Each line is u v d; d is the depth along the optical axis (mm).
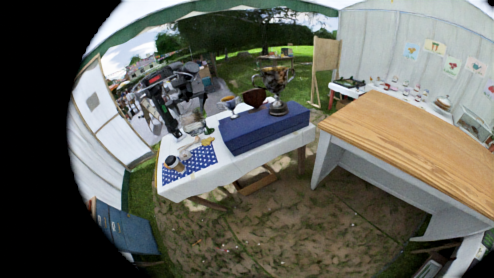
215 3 561
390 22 997
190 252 346
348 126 469
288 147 680
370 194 1009
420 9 536
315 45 1527
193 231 560
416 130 458
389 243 557
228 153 540
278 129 588
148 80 274
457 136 421
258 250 566
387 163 377
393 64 1400
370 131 448
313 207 936
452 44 568
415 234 553
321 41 1554
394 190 794
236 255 482
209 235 583
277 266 451
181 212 680
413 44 989
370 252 522
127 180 600
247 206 903
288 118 582
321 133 517
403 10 704
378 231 686
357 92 1582
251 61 7492
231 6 696
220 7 637
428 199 575
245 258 475
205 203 588
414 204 687
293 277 360
